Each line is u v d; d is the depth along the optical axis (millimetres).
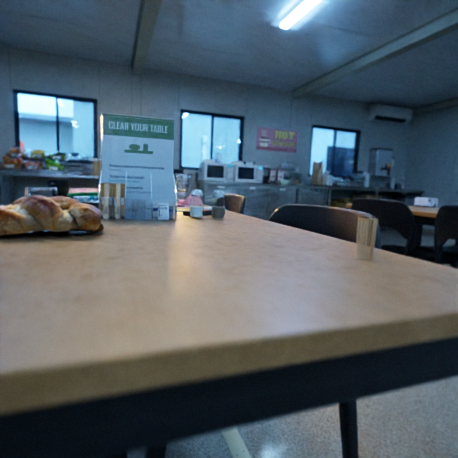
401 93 6062
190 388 225
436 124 6645
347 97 6471
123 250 500
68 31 4081
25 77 4762
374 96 6324
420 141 6991
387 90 5917
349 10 3339
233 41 4168
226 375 234
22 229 555
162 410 220
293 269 427
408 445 1079
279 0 3212
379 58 4185
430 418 1213
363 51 4307
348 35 3880
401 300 322
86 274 365
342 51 4333
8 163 4328
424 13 3337
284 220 1021
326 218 872
